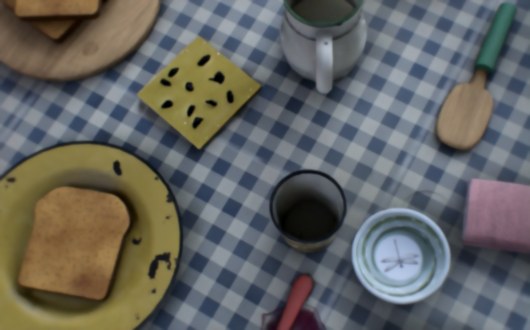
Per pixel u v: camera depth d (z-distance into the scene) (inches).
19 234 28.48
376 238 27.29
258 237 28.02
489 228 26.56
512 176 28.16
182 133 29.42
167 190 28.08
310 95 29.97
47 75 30.49
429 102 29.47
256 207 28.44
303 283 26.96
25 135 30.25
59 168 28.81
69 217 28.03
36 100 30.77
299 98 29.96
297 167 28.89
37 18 30.43
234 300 27.24
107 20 31.09
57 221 28.00
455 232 27.55
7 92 31.03
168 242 27.38
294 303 26.63
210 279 27.58
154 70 30.90
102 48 30.62
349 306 26.85
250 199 28.57
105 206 28.09
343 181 28.57
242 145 29.40
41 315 26.97
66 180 28.90
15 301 27.14
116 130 30.04
